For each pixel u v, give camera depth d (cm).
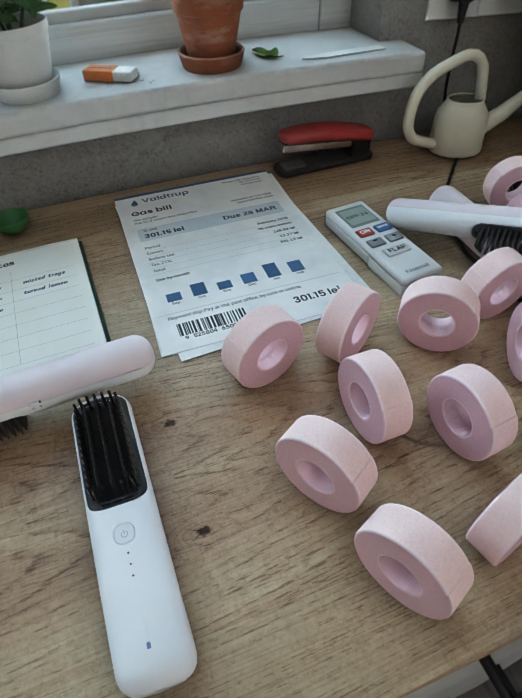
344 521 36.1
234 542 35.2
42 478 38.8
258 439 41.0
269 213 63.4
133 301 52.7
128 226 61.9
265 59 63.8
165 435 41.4
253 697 28.8
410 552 27.7
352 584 33.1
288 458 35.6
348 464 32.2
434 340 46.2
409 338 47.1
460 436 38.2
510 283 48.5
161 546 32.6
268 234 60.2
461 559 28.1
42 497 37.7
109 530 32.9
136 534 32.7
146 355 41.5
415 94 66.4
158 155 69.0
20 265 55.8
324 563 34.1
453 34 71.7
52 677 29.5
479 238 50.6
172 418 42.5
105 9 63.1
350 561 34.1
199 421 42.3
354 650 30.4
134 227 61.7
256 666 29.9
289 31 71.9
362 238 56.2
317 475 36.4
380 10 66.3
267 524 36.1
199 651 30.5
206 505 37.1
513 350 45.0
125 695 28.9
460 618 31.5
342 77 64.2
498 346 47.6
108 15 63.7
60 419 42.6
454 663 29.7
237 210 63.9
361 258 56.8
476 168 71.4
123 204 65.5
